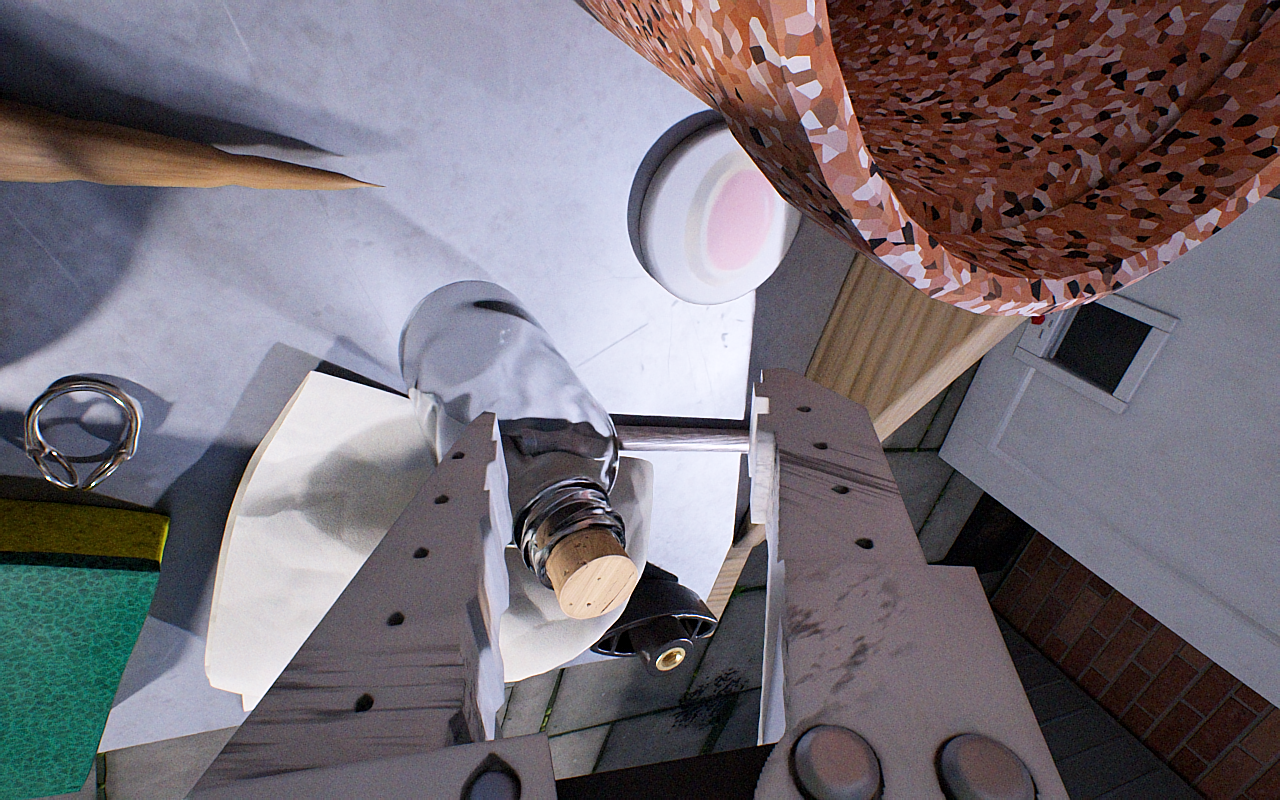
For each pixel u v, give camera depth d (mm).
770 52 67
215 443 182
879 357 238
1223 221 113
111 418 168
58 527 166
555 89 174
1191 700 2122
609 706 1899
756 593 1930
